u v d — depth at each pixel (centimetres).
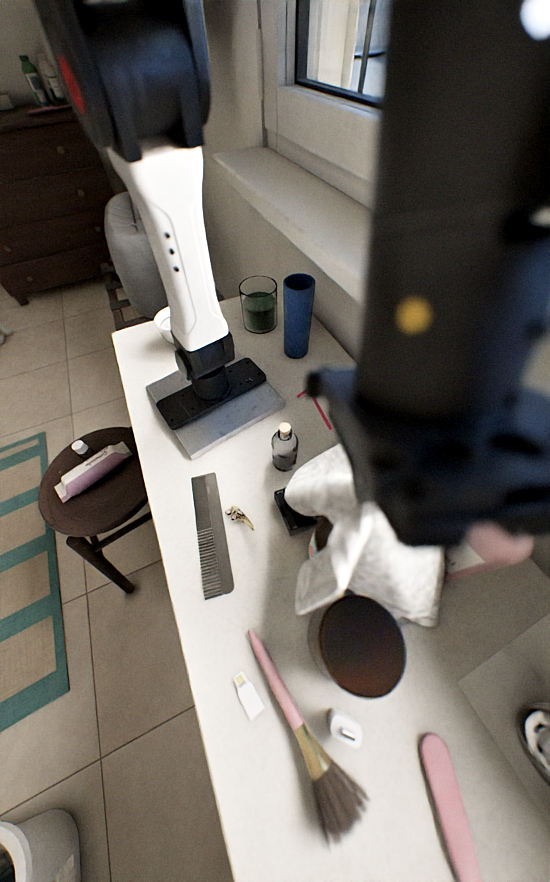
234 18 57.7
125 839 74.1
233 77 66.1
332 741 29.7
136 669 92.8
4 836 57.8
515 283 7.4
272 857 25.9
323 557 22.7
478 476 8.1
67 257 195.7
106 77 18.5
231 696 31.9
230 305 71.9
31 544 115.1
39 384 164.4
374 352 10.1
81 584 107.0
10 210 168.5
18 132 149.0
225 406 52.5
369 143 38.6
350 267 36.4
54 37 18.1
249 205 83.3
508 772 28.1
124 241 92.4
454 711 30.6
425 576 26.4
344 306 59.0
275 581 38.0
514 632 34.1
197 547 40.7
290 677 32.6
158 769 80.6
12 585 107.2
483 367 8.5
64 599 104.5
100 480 80.6
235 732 30.4
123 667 93.2
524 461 8.5
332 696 31.6
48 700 89.1
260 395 53.6
